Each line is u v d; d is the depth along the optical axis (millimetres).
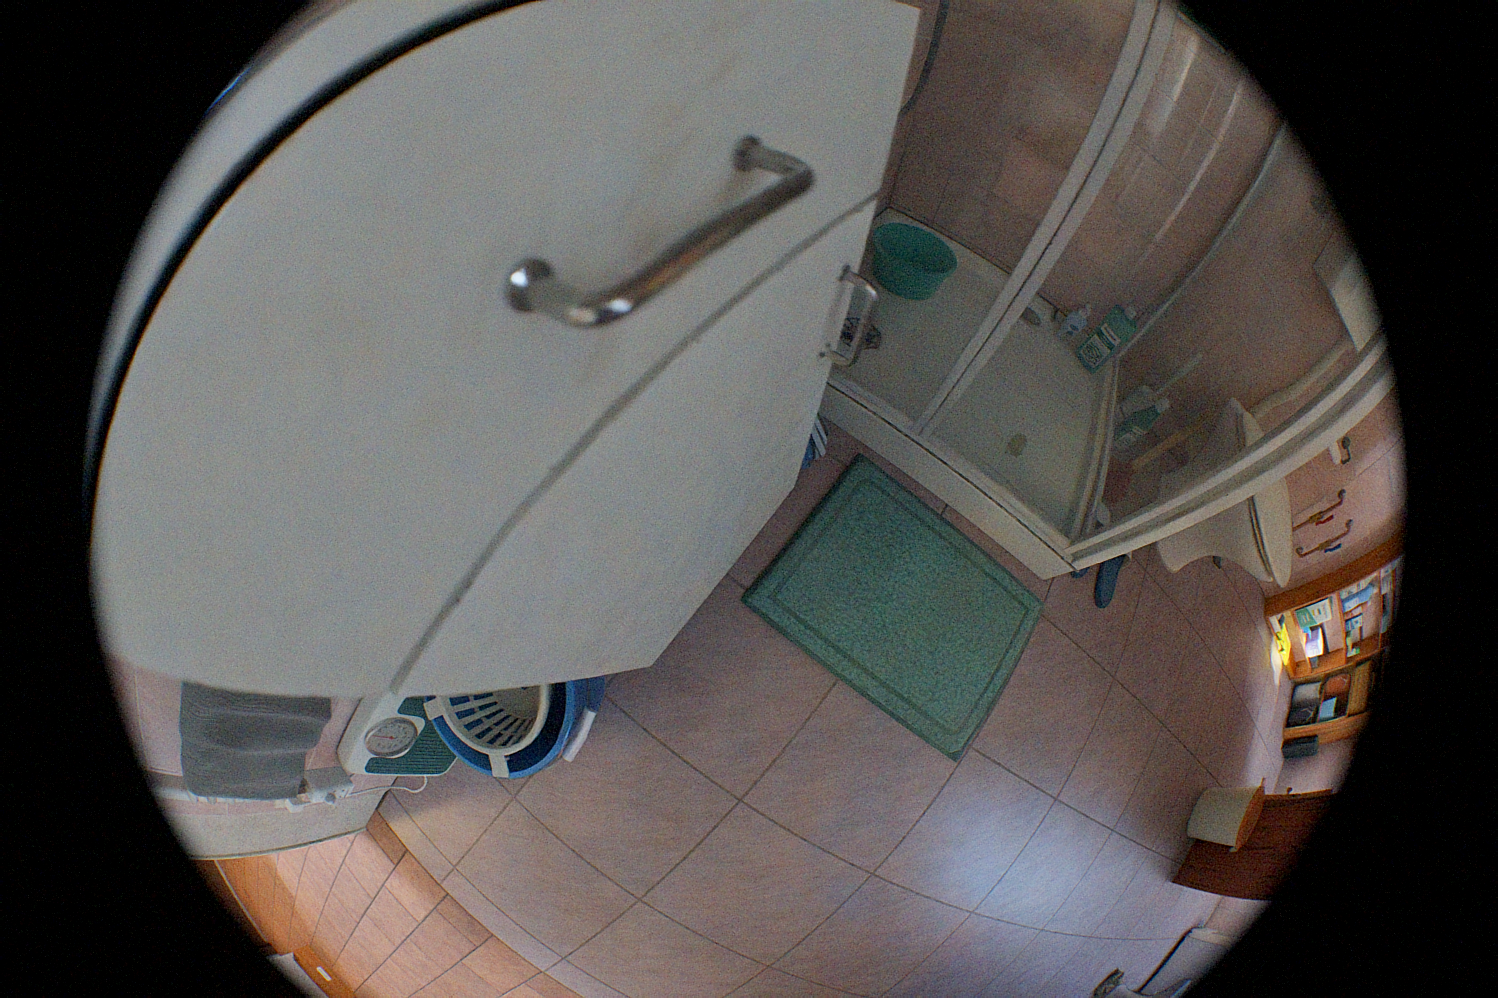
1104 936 343
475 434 108
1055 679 698
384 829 522
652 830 609
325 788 292
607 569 263
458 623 148
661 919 527
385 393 73
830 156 160
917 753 663
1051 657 716
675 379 193
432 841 538
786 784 648
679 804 631
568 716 467
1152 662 686
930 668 712
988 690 690
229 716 123
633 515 248
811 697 708
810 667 728
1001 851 560
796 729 687
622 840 597
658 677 718
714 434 280
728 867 582
